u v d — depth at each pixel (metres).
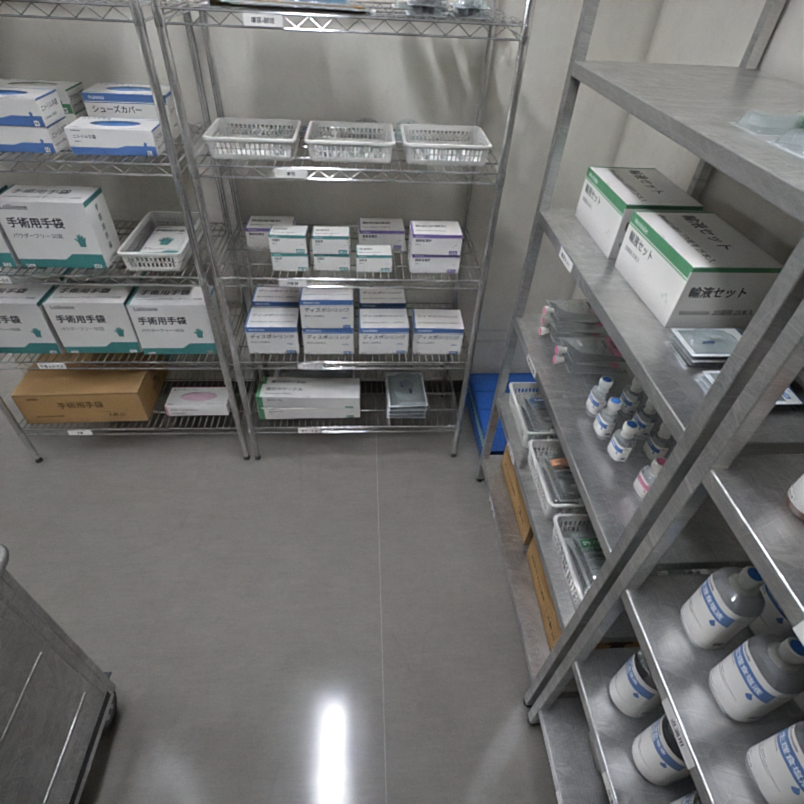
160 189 1.887
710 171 1.360
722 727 0.789
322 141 1.429
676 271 0.946
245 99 1.707
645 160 1.700
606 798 1.283
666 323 0.979
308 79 1.679
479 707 1.559
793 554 0.619
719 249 0.960
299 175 1.446
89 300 1.760
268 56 1.630
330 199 1.949
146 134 1.409
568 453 1.219
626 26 1.630
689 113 0.819
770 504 0.675
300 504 2.088
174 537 1.948
